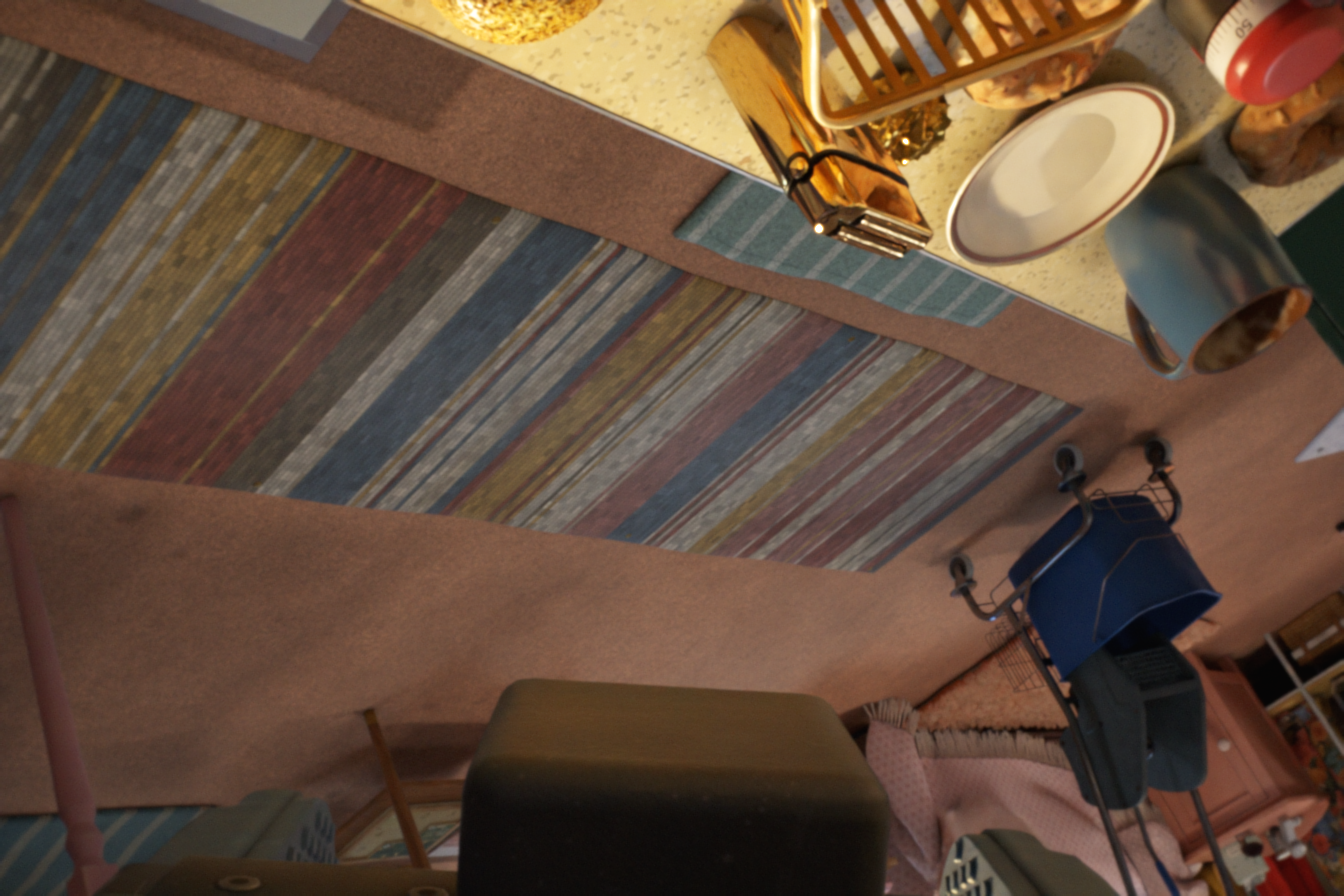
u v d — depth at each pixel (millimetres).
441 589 2815
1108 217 809
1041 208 794
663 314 2350
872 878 110
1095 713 3412
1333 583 5412
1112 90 715
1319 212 1537
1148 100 736
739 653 3675
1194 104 779
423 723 3288
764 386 2654
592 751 114
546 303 2209
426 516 2579
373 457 2363
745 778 111
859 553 3441
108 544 2286
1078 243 851
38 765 2771
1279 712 5628
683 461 2762
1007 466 3362
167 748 2916
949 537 3586
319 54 1676
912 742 4402
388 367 2188
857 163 569
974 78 552
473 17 506
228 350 2021
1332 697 5859
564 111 1902
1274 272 776
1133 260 816
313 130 1765
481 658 3130
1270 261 780
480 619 2980
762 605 3482
